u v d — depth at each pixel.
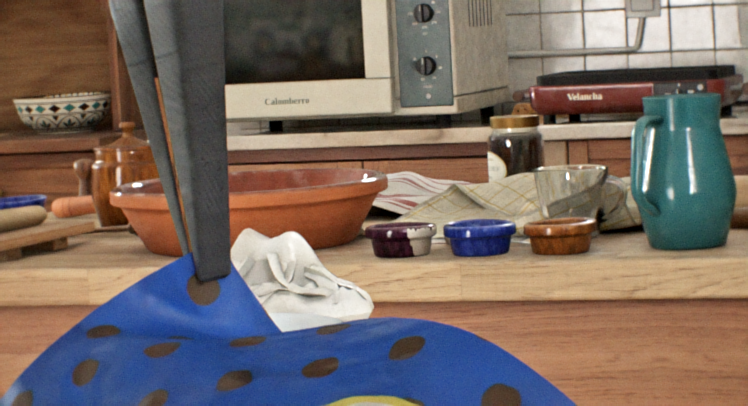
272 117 4.737
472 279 2.490
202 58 0.769
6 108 5.526
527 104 4.905
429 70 4.631
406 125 4.727
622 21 5.039
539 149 3.144
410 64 4.664
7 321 2.726
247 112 4.751
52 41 5.470
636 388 2.491
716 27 4.975
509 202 3.018
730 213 2.500
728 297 2.406
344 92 4.680
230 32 4.750
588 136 4.427
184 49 0.765
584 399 2.511
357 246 2.717
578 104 4.532
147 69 0.798
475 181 4.557
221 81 0.775
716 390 2.463
